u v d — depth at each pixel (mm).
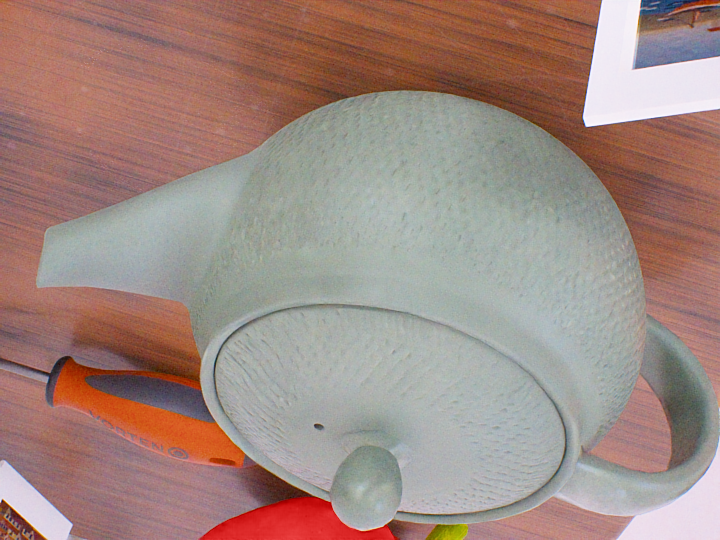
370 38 273
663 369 302
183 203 260
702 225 292
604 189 268
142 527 498
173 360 395
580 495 272
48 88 310
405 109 257
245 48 284
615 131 276
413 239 237
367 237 239
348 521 250
